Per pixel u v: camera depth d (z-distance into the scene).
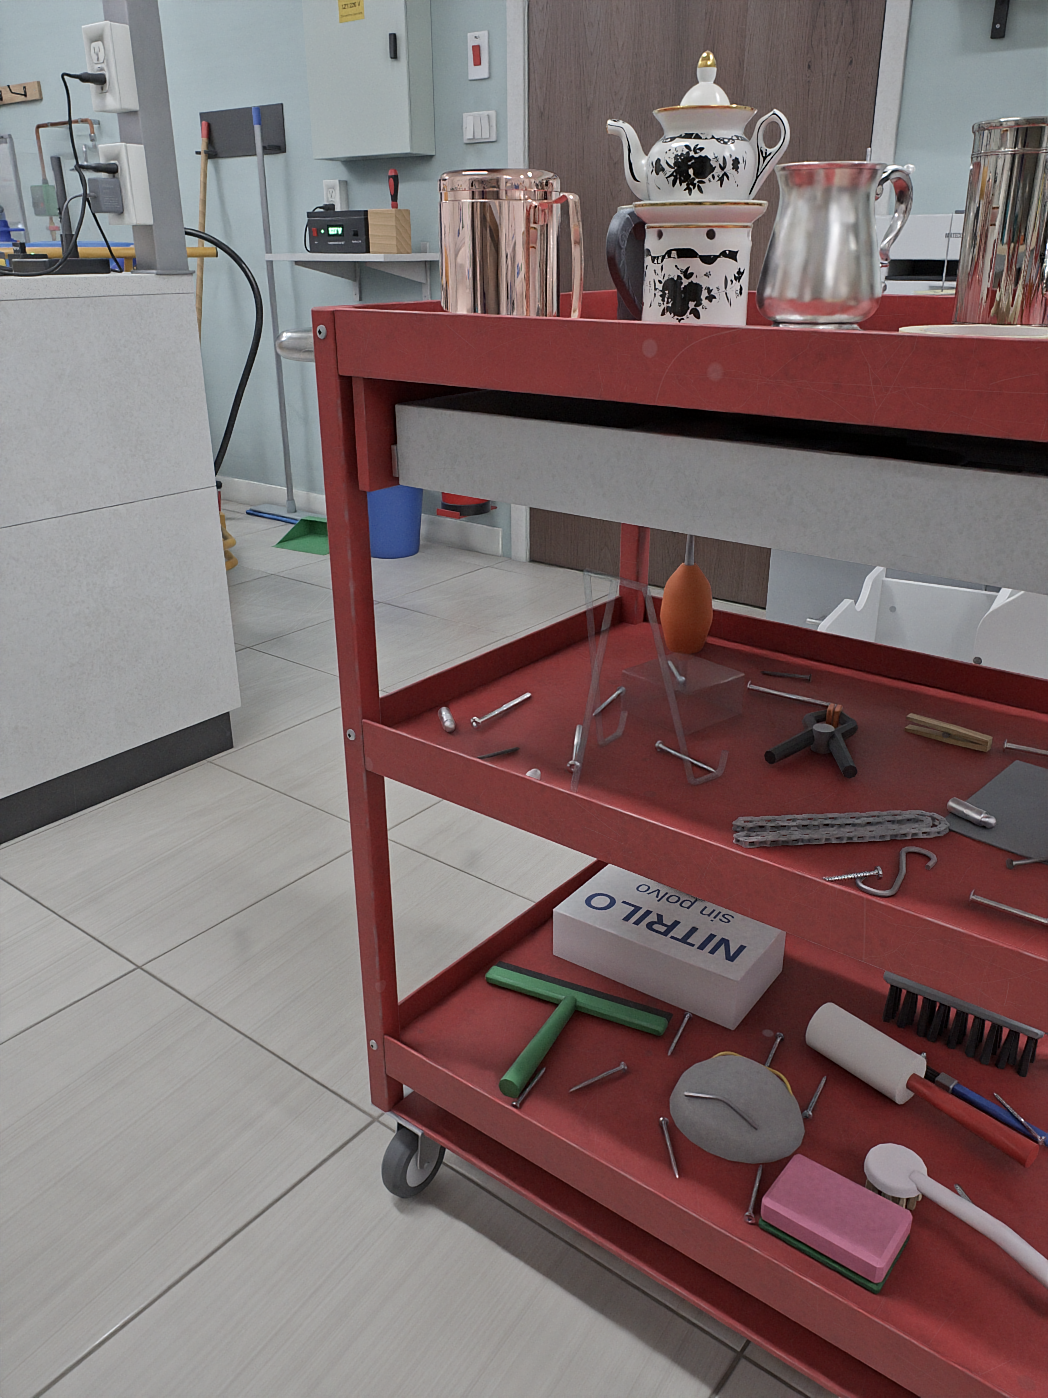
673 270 0.671
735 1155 0.934
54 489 1.700
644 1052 1.061
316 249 3.212
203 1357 0.956
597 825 0.781
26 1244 1.064
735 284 0.676
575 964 1.191
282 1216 1.094
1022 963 0.611
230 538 3.088
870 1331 0.768
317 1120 1.214
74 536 1.745
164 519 1.869
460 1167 1.151
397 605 2.952
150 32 1.654
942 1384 0.742
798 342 0.581
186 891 1.646
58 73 4.030
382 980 1.018
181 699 1.986
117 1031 1.353
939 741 0.940
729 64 2.517
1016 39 2.156
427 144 3.065
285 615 2.874
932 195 2.336
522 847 1.764
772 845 0.777
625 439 0.699
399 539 3.366
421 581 3.161
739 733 0.957
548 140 2.866
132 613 1.863
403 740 0.885
